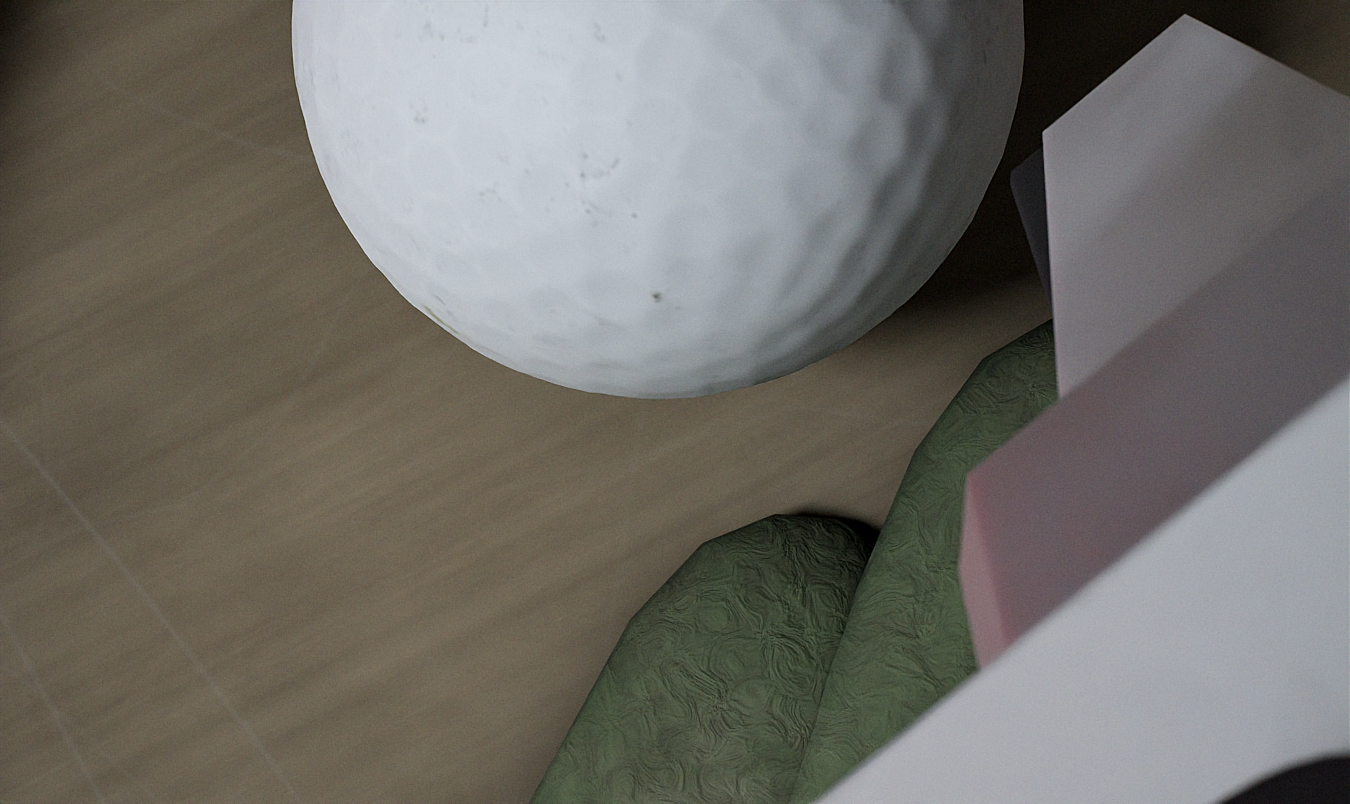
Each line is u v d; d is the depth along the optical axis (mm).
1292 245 74
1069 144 129
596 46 204
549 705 243
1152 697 55
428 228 213
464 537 245
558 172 207
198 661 245
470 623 244
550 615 244
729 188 207
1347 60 245
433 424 245
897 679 233
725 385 222
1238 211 100
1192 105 118
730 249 209
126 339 247
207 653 245
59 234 248
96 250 247
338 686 244
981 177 219
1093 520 70
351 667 244
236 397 246
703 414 245
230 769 244
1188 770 52
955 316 245
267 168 248
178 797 244
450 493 245
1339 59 245
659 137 205
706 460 244
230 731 244
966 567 76
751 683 235
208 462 246
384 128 212
